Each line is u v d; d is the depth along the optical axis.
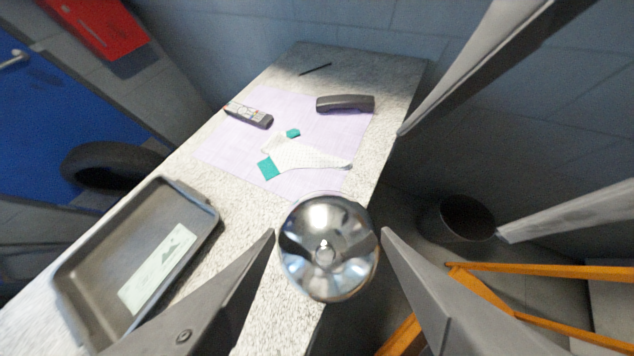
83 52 1.090
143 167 1.206
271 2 0.687
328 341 0.939
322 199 0.111
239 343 0.263
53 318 0.309
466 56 0.064
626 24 0.363
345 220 0.100
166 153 1.759
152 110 1.517
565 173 0.656
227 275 0.068
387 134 0.435
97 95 1.237
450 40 0.517
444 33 0.511
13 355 0.288
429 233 1.054
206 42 1.078
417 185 1.187
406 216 1.223
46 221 1.239
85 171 1.276
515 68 0.496
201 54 1.208
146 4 1.071
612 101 0.456
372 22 0.576
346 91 0.539
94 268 0.344
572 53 0.426
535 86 0.506
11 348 0.293
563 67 0.451
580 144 0.562
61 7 0.862
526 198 0.833
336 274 0.089
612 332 0.763
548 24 0.056
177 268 0.301
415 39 0.556
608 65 0.414
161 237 0.361
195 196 0.371
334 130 0.459
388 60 0.598
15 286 1.234
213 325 0.051
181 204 0.396
